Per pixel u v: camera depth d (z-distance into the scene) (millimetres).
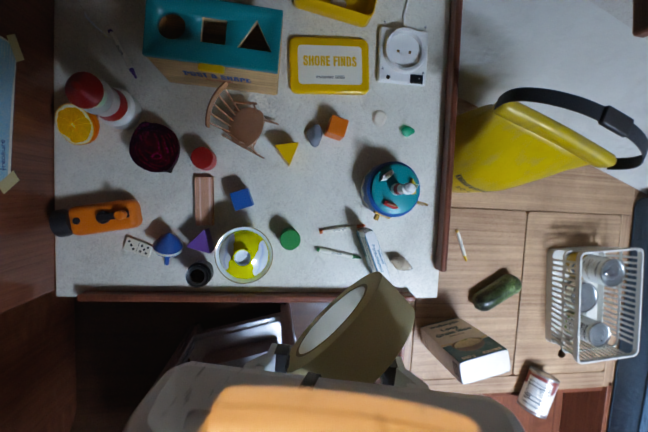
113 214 497
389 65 588
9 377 934
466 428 66
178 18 495
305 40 568
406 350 847
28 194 488
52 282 549
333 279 620
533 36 620
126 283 571
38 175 507
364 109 602
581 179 876
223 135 567
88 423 1299
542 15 578
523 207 859
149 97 552
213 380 174
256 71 473
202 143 570
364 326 208
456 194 831
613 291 921
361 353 203
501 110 494
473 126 592
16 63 453
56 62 529
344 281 623
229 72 484
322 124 595
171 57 447
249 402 69
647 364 852
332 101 594
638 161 488
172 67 482
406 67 584
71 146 542
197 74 504
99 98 435
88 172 549
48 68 519
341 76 581
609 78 645
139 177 560
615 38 568
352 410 67
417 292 645
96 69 538
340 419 64
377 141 610
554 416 1092
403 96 610
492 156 587
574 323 794
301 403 68
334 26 583
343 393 73
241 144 530
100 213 517
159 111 556
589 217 889
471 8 611
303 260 610
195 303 1318
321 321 295
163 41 443
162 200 569
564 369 917
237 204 547
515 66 693
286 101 583
